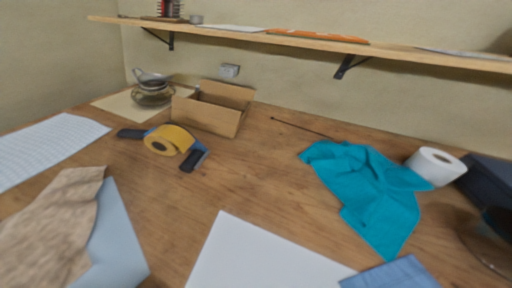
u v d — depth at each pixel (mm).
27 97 620
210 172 382
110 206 301
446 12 435
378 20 488
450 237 299
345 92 598
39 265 211
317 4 522
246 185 360
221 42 684
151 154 416
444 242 291
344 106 619
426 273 251
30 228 235
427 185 380
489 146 518
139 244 256
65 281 210
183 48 760
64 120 504
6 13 506
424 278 245
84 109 570
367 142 530
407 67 508
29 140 422
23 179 330
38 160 372
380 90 558
